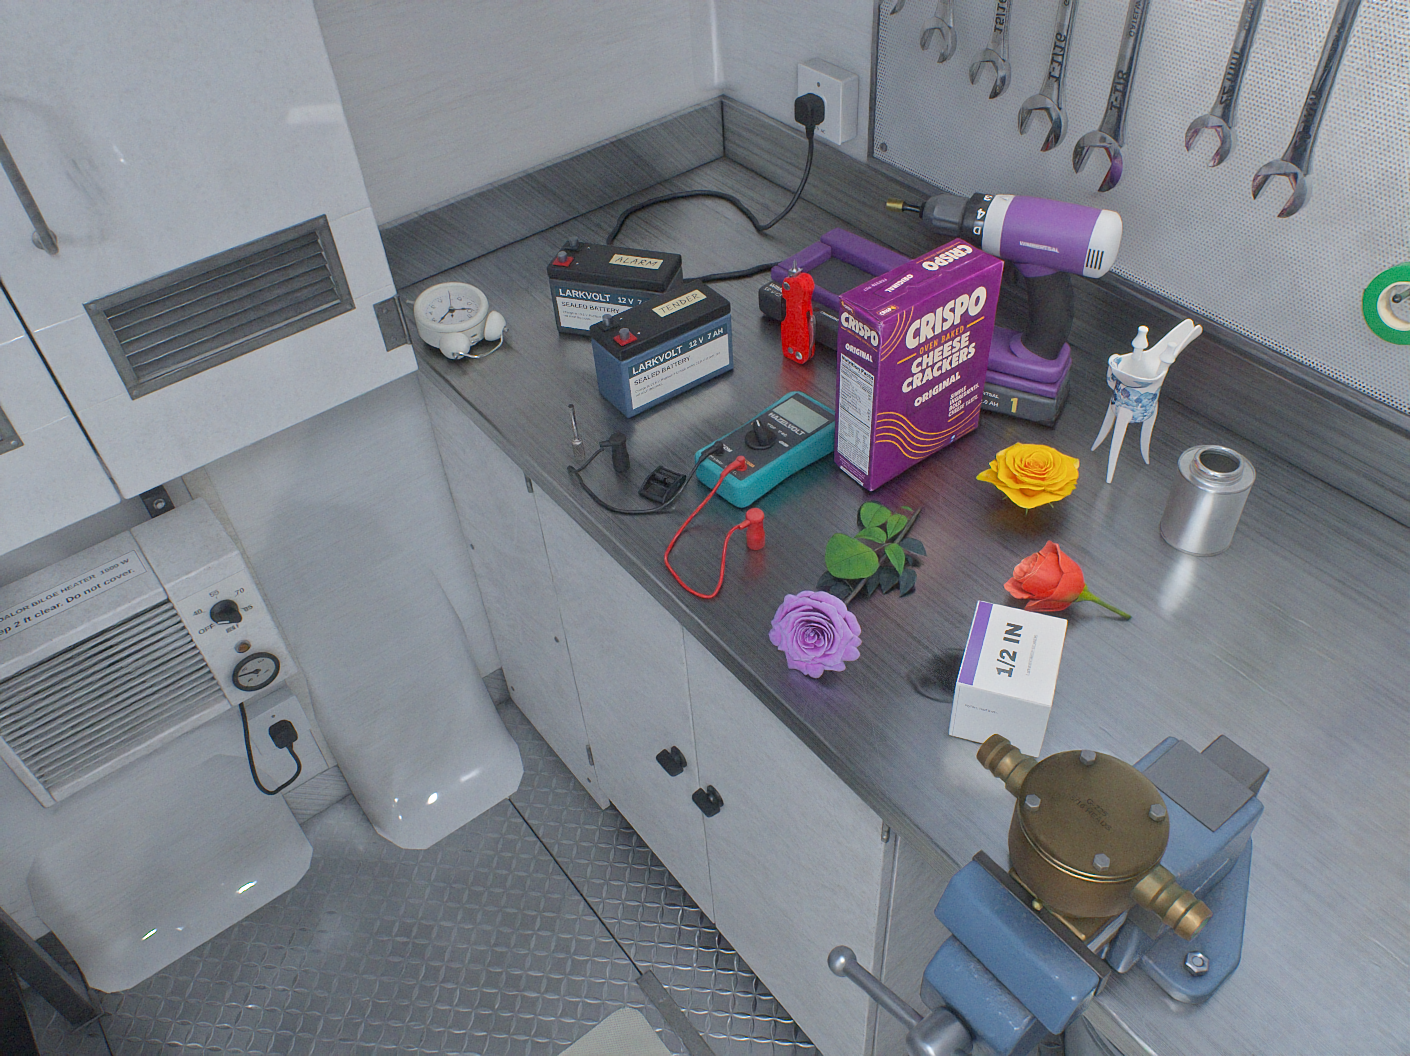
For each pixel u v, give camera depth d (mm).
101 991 1776
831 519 1160
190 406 1129
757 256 1532
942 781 932
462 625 1963
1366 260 1019
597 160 1604
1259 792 910
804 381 1328
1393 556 1085
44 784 1416
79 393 1054
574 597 1511
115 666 1385
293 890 1884
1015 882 721
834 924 1292
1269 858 869
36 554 1418
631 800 1773
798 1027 1682
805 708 992
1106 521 1138
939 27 1228
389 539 1761
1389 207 997
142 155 979
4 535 1081
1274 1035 776
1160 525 1127
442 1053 1682
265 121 1027
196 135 997
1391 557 1084
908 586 1082
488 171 1526
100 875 1747
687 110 1661
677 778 1519
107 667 1444
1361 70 963
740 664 1035
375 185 1436
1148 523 1133
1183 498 1070
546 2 1448
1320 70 934
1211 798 787
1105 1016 798
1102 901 646
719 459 1182
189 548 1411
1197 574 1081
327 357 1195
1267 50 1002
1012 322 1392
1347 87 978
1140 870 631
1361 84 953
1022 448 1147
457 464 1673
